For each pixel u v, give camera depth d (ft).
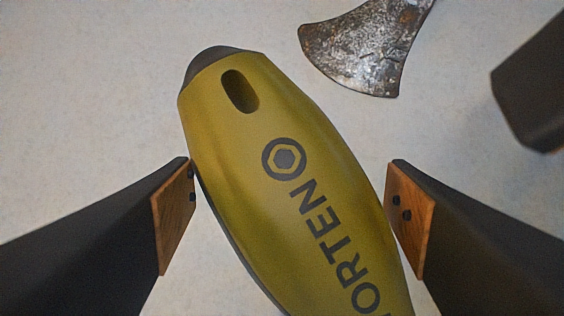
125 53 1.161
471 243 0.180
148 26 1.191
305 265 0.239
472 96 1.123
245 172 0.247
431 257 0.227
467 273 0.183
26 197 1.027
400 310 0.254
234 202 0.256
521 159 1.065
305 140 0.254
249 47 1.169
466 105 1.114
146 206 0.220
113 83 1.130
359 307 0.241
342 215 0.244
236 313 0.942
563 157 1.067
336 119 1.099
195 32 1.185
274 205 0.242
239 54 0.277
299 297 0.249
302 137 0.254
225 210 0.260
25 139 1.076
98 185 1.038
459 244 0.191
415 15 1.119
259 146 0.249
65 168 1.052
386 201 0.316
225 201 0.259
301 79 1.137
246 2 1.219
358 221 0.248
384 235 0.265
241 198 0.251
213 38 1.178
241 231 0.256
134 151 1.067
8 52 1.161
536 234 0.173
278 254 0.244
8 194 1.029
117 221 0.187
